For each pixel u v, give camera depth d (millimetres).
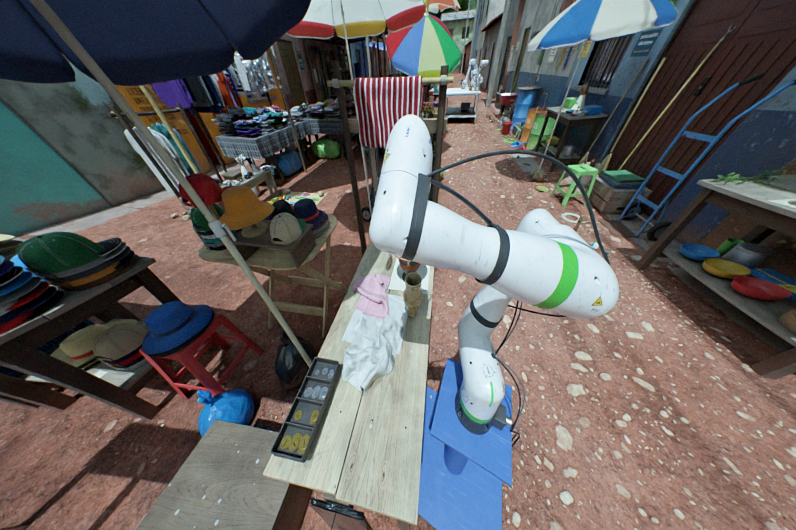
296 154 4743
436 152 1262
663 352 1669
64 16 1106
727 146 2320
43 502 1276
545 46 2912
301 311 1876
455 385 905
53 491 1298
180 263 2613
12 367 1077
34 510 1261
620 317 1882
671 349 1687
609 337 1757
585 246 447
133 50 1229
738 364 1623
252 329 1914
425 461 1226
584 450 1267
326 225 1579
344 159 5438
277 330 1895
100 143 3539
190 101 3463
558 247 399
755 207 1655
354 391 713
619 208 3149
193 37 1280
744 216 1691
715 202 1829
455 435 785
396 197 353
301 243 1312
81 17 1119
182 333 1264
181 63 1313
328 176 4607
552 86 5679
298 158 4788
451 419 820
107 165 3596
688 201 2526
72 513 1230
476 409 706
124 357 1376
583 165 3191
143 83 1293
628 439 1306
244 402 1371
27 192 3109
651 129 3070
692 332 1780
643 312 1913
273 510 915
